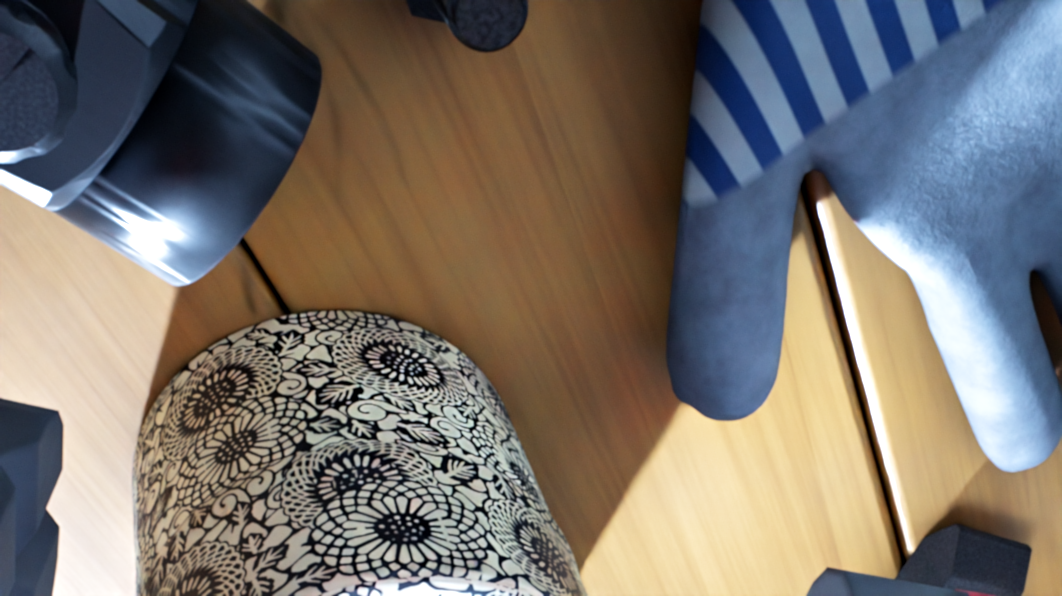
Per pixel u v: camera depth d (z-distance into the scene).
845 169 0.238
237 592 0.187
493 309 0.253
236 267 0.233
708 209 0.236
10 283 0.223
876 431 0.303
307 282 0.238
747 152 0.228
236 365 0.231
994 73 0.233
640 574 0.308
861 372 0.291
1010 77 0.235
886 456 0.308
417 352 0.240
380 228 0.236
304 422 0.214
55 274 0.224
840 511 0.314
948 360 0.278
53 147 0.154
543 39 0.224
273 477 0.203
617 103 0.235
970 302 0.259
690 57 0.233
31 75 0.147
